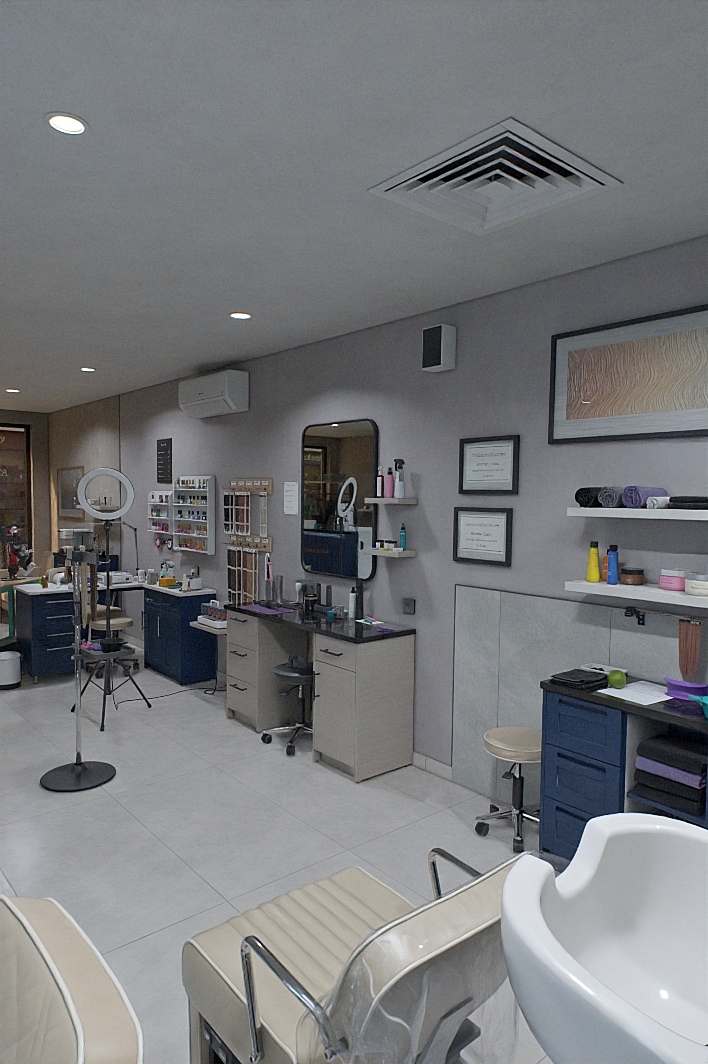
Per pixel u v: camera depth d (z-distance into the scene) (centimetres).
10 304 381.5
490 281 327.8
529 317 331.4
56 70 170.5
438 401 377.8
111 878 280.2
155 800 350.7
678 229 263.8
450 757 379.0
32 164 218.8
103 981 99.8
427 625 389.3
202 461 586.3
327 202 242.3
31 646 554.2
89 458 791.9
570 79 170.8
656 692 271.3
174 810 339.9
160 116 189.6
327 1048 119.1
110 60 166.0
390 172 219.5
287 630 459.4
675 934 119.6
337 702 383.0
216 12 149.1
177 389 617.6
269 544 507.4
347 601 443.2
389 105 182.5
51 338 463.4
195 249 290.6
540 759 303.6
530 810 323.7
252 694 451.6
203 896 268.2
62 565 723.1
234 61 165.3
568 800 278.4
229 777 379.8
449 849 305.7
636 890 121.2
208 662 571.8
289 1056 133.8
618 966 115.3
